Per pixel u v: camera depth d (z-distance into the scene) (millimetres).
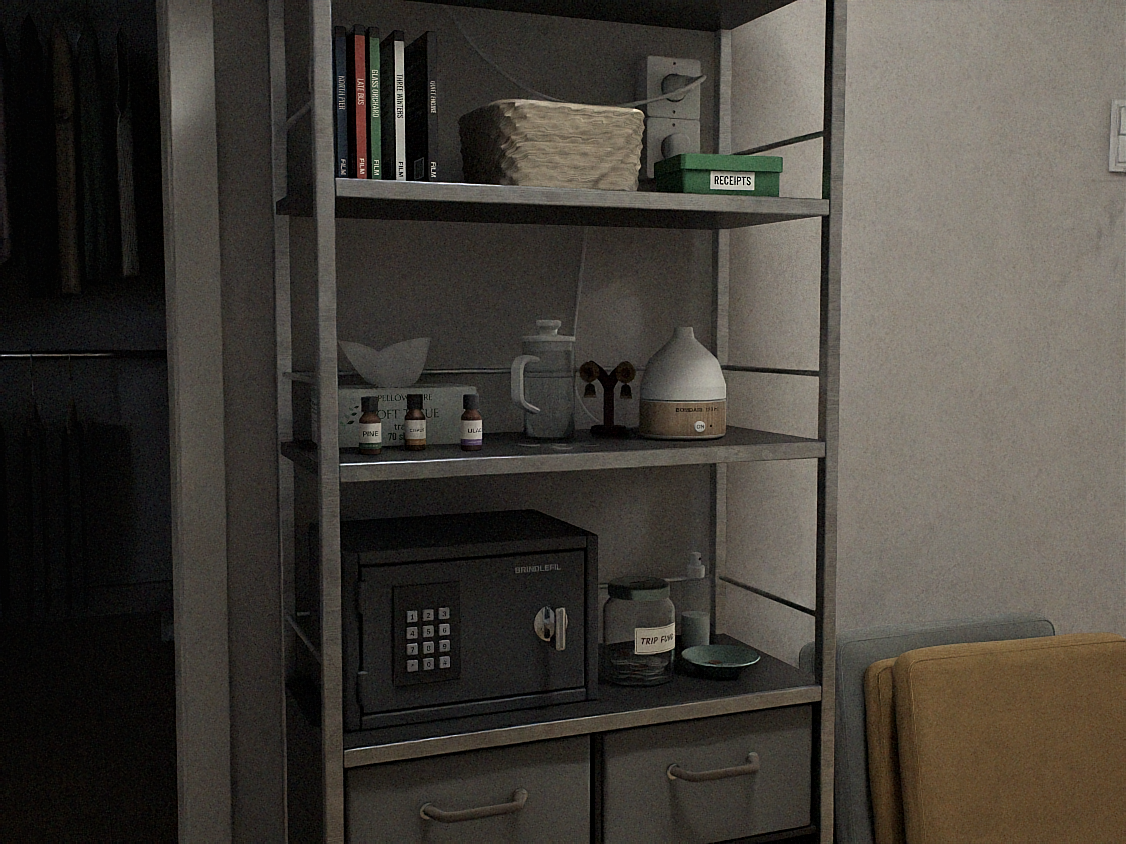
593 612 1470
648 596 1526
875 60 1866
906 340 1926
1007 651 1756
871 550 1930
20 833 2137
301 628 1480
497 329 1666
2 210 3032
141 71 3632
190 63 1480
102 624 3593
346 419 1463
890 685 1761
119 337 3661
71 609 3656
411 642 1382
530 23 1652
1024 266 2004
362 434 1379
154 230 3677
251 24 1515
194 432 1513
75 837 2118
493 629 1423
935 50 1906
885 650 1816
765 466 1845
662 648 1531
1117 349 2093
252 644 1571
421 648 1387
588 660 1472
